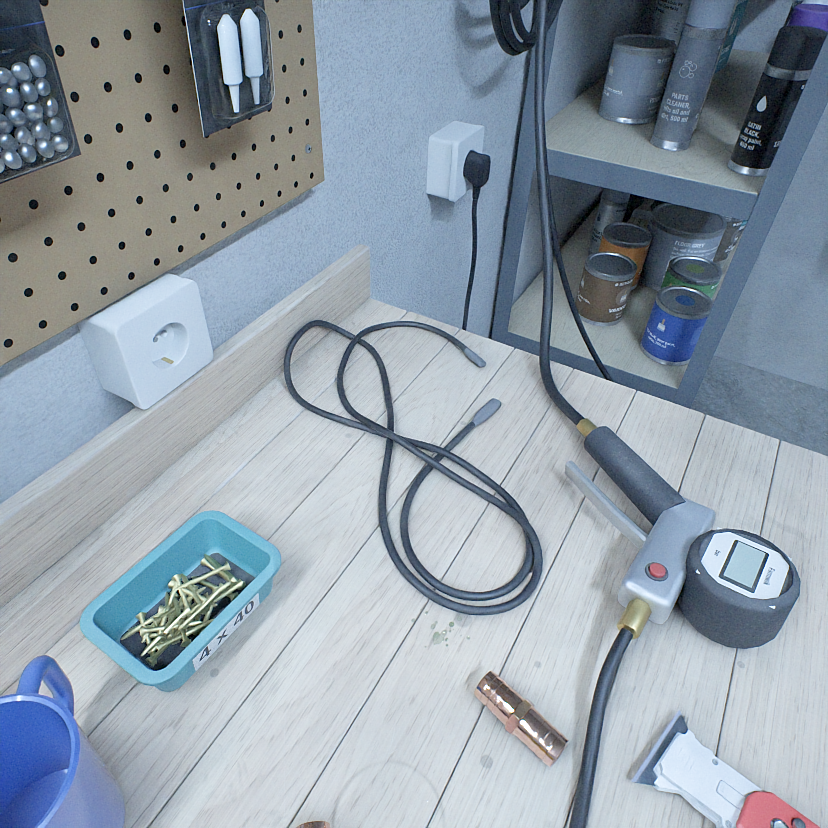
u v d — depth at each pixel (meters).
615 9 1.405
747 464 0.604
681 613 0.487
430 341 0.732
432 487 0.570
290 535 0.527
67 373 0.502
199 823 0.377
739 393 2.080
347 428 0.622
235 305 0.647
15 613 0.471
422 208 0.934
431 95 0.841
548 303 0.698
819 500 0.574
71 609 0.474
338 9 0.626
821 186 1.790
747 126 1.030
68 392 0.509
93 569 0.499
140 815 0.380
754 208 1.020
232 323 0.653
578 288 1.544
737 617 0.437
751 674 0.454
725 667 0.457
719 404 2.037
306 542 0.523
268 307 0.695
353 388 0.667
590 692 0.440
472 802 0.389
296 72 0.571
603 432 0.584
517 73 1.062
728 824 0.374
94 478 0.504
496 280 1.359
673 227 1.451
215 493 0.560
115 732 0.413
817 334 2.020
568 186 1.592
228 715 0.422
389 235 0.876
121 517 0.536
